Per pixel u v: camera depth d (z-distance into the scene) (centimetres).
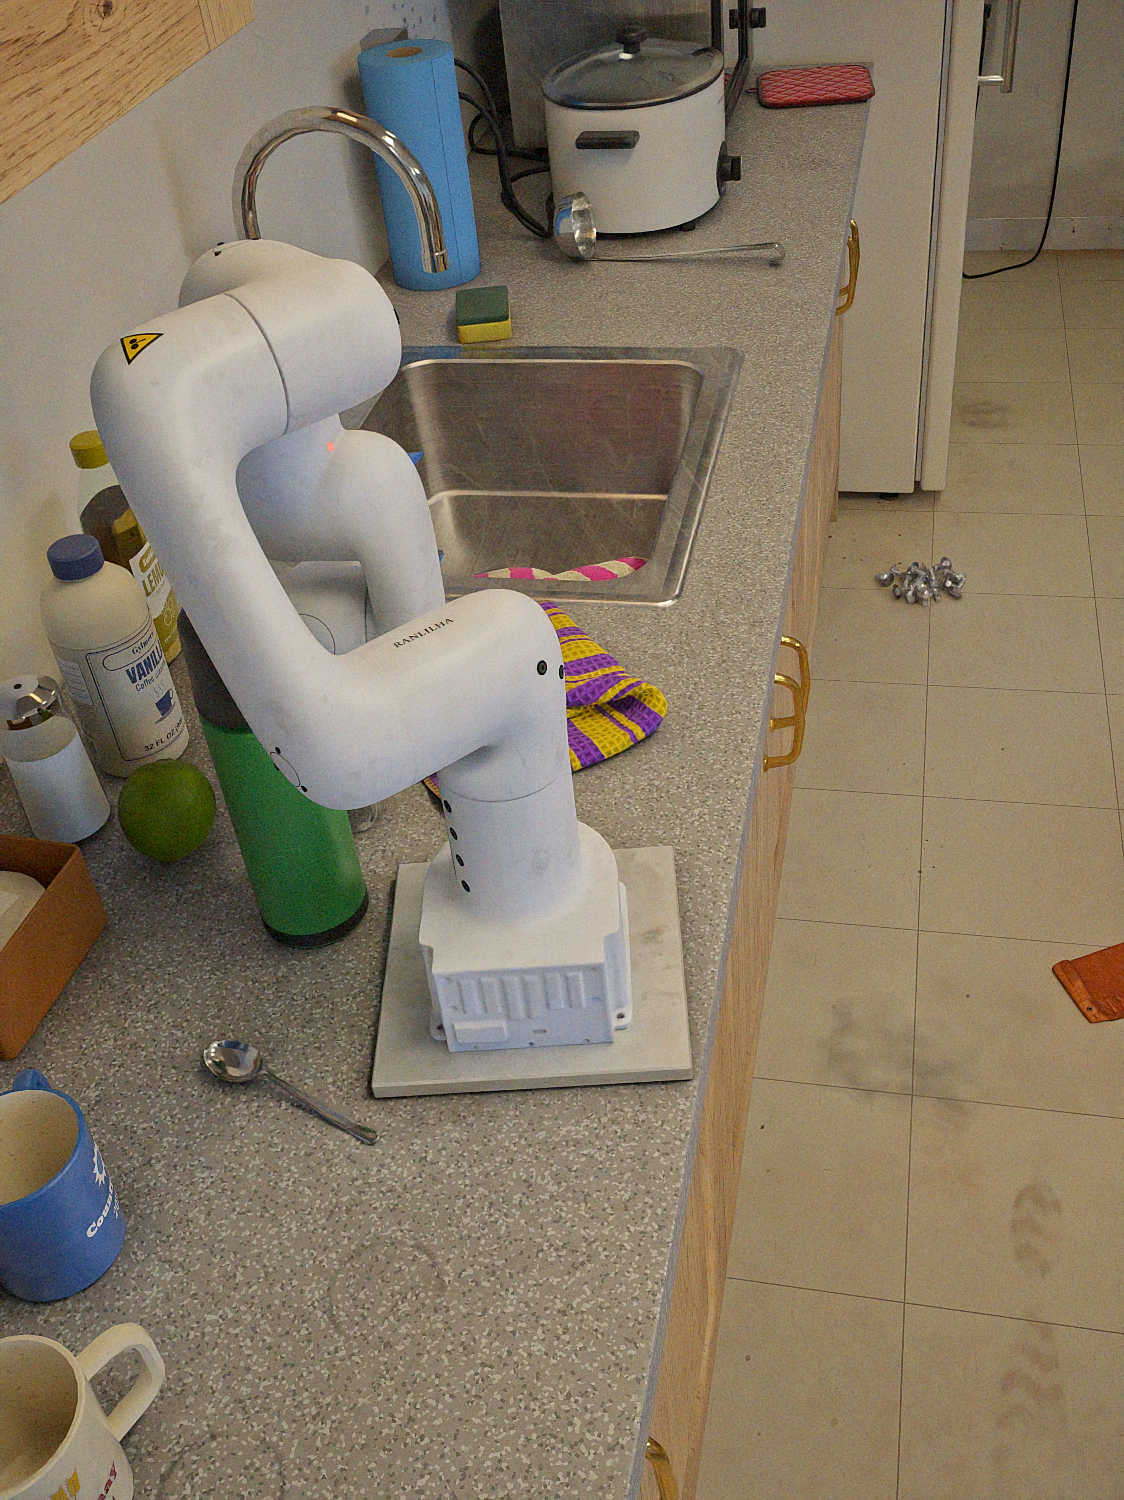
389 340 79.7
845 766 250.8
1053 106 389.1
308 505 90.7
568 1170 86.9
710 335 174.9
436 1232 84.6
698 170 197.4
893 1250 180.4
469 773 84.0
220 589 73.8
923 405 299.1
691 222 201.4
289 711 74.6
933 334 288.2
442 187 186.0
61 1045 98.3
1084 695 259.4
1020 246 413.1
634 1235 83.2
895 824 238.6
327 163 182.3
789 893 228.9
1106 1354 167.9
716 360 169.0
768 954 195.8
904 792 244.3
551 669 81.6
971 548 299.0
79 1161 79.7
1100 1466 158.5
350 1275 83.0
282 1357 79.5
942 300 283.4
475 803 84.9
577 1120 89.6
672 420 174.2
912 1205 184.9
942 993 210.7
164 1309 82.4
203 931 105.3
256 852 97.6
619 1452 73.8
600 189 196.3
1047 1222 181.4
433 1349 79.0
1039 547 297.0
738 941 154.5
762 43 261.1
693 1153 90.4
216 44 82.6
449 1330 79.8
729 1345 173.0
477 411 179.1
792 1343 172.5
